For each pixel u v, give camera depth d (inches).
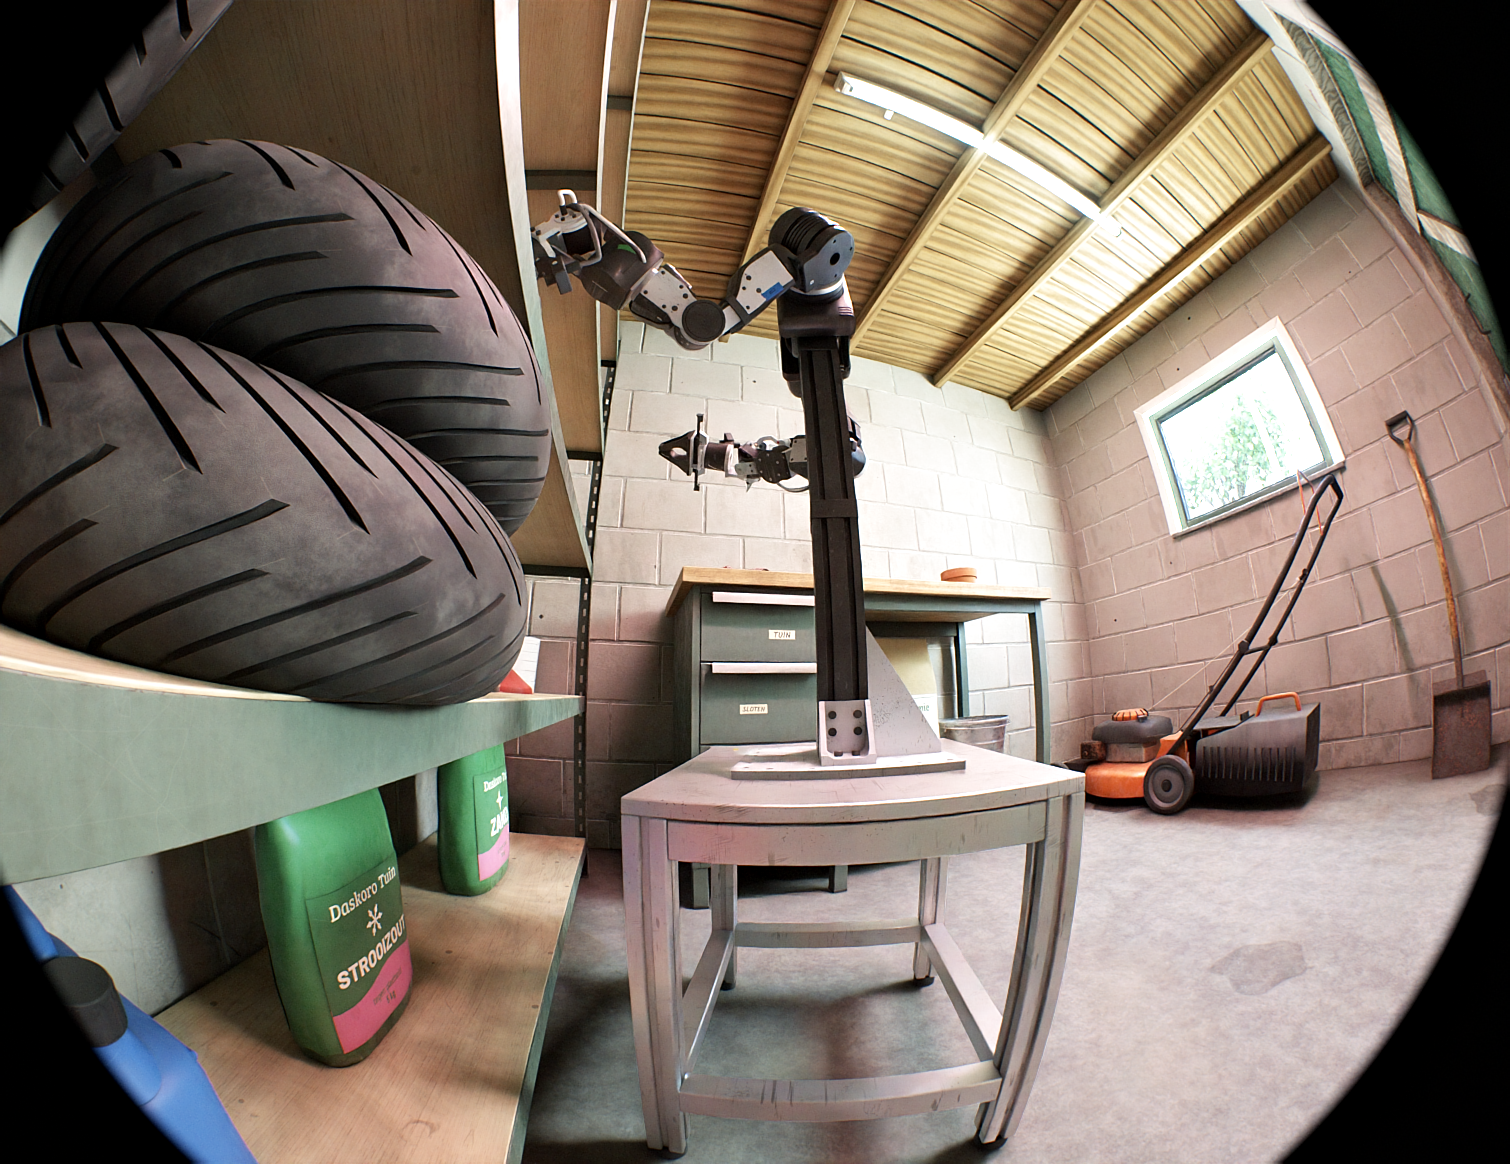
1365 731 22.05
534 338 17.00
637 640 64.57
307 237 3.81
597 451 59.30
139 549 2.24
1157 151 28.80
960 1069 10.30
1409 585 17.24
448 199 10.59
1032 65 25.33
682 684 51.94
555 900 29.69
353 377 5.49
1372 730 20.81
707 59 32.50
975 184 46.23
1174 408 62.44
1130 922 22.29
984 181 45.36
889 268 64.11
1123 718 57.98
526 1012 15.20
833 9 24.38
